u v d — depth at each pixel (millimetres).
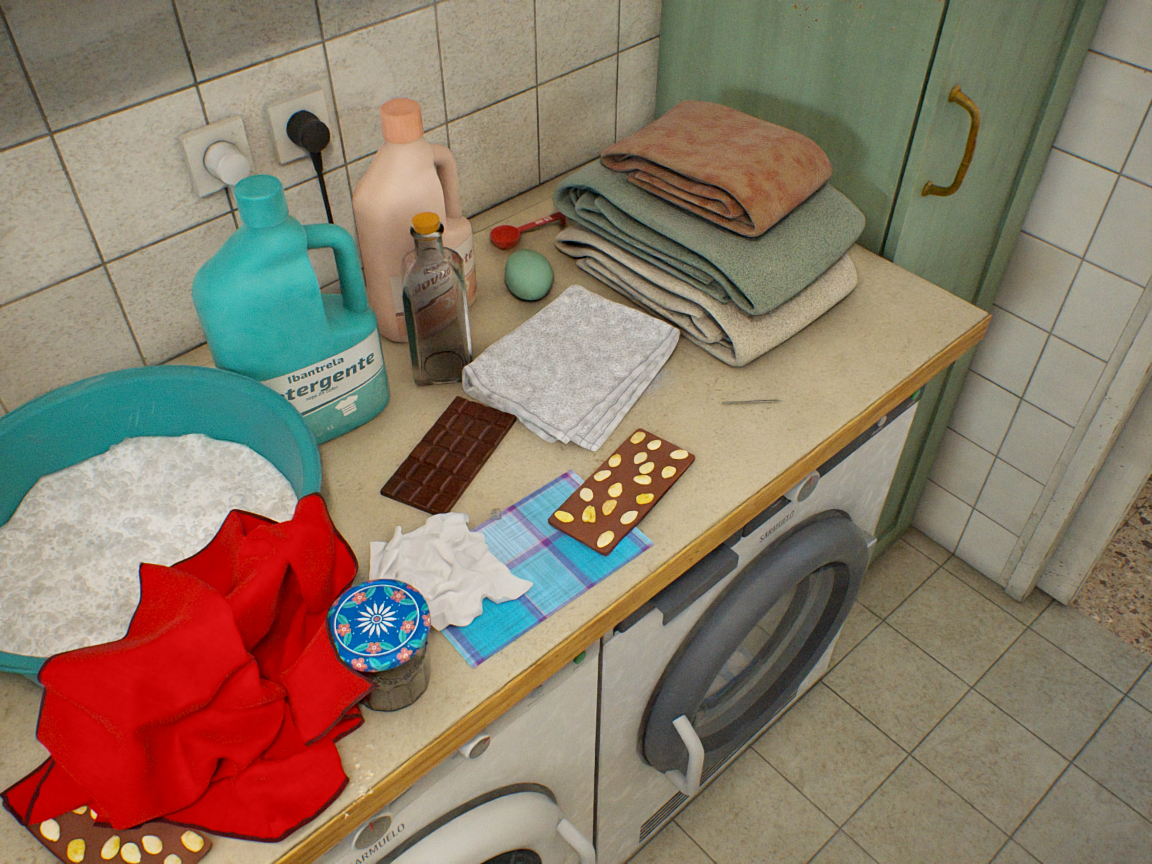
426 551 942
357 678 787
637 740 1361
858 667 1898
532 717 1059
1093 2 1305
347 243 969
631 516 982
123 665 729
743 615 1238
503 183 1384
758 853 1651
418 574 927
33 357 1051
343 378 1026
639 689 1235
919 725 1812
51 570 867
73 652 744
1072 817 1691
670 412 1102
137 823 744
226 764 789
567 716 1124
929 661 1906
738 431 1080
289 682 810
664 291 1195
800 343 1184
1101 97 1416
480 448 1053
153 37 958
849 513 1432
